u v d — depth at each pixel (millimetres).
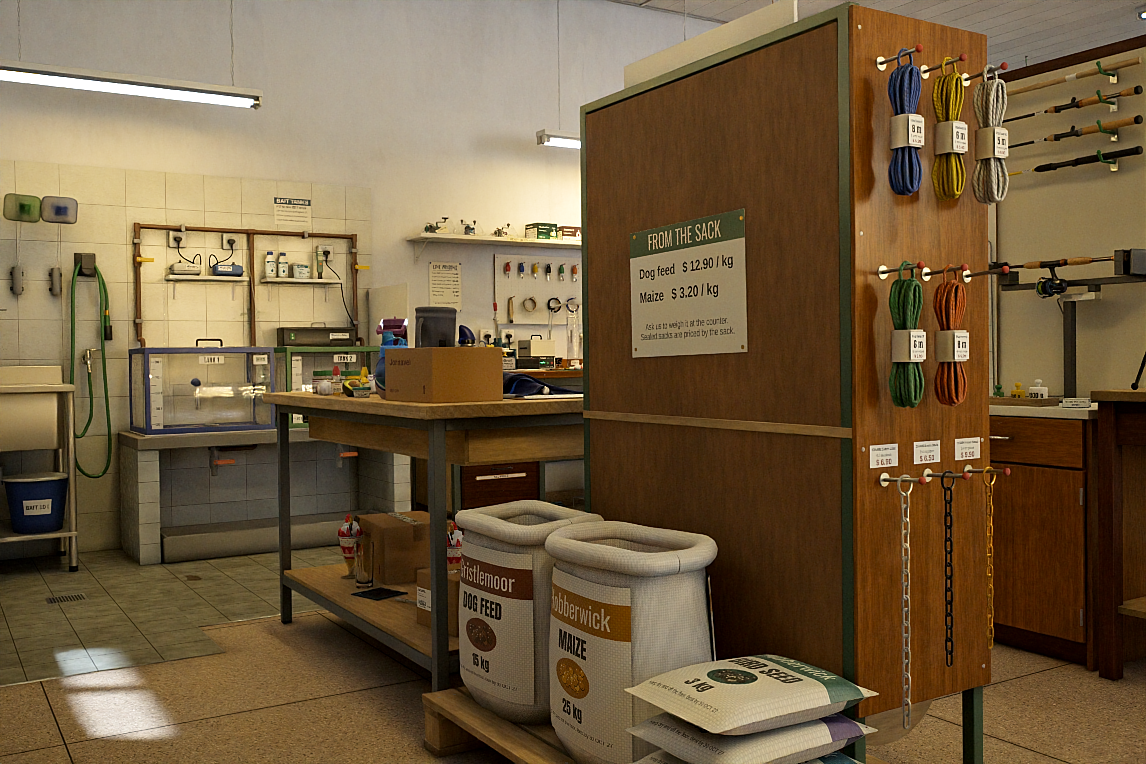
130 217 5616
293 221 6072
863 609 1981
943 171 1999
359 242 6281
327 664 3429
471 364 2907
